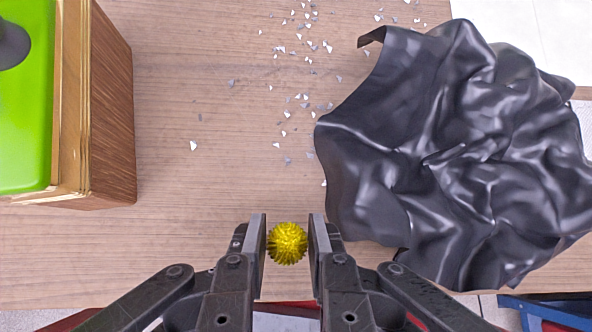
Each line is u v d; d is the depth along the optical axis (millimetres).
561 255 211
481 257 180
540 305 890
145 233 182
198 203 190
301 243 120
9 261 170
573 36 260
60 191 118
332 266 97
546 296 1077
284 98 214
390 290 89
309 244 135
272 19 229
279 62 221
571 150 180
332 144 190
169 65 210
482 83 176
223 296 76
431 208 170
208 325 67
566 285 206
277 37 226
